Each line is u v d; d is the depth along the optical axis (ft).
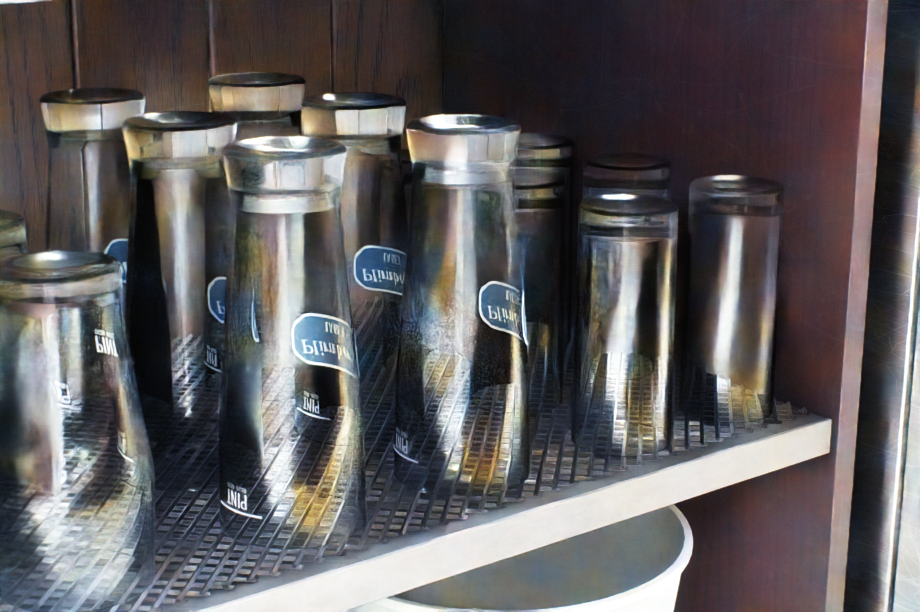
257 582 2.749
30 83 3.713
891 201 3.458
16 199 3.754
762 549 3.758
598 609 3.277
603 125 3.949
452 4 4.335
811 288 3.514
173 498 3.093
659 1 3.732
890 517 3.599
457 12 4.324
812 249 3.494
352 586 2.815
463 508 3.020
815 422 3.506
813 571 3.643
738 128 3.605
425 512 3.012
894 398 3.537
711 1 3.606
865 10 3.281
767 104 3.527
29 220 3.784
